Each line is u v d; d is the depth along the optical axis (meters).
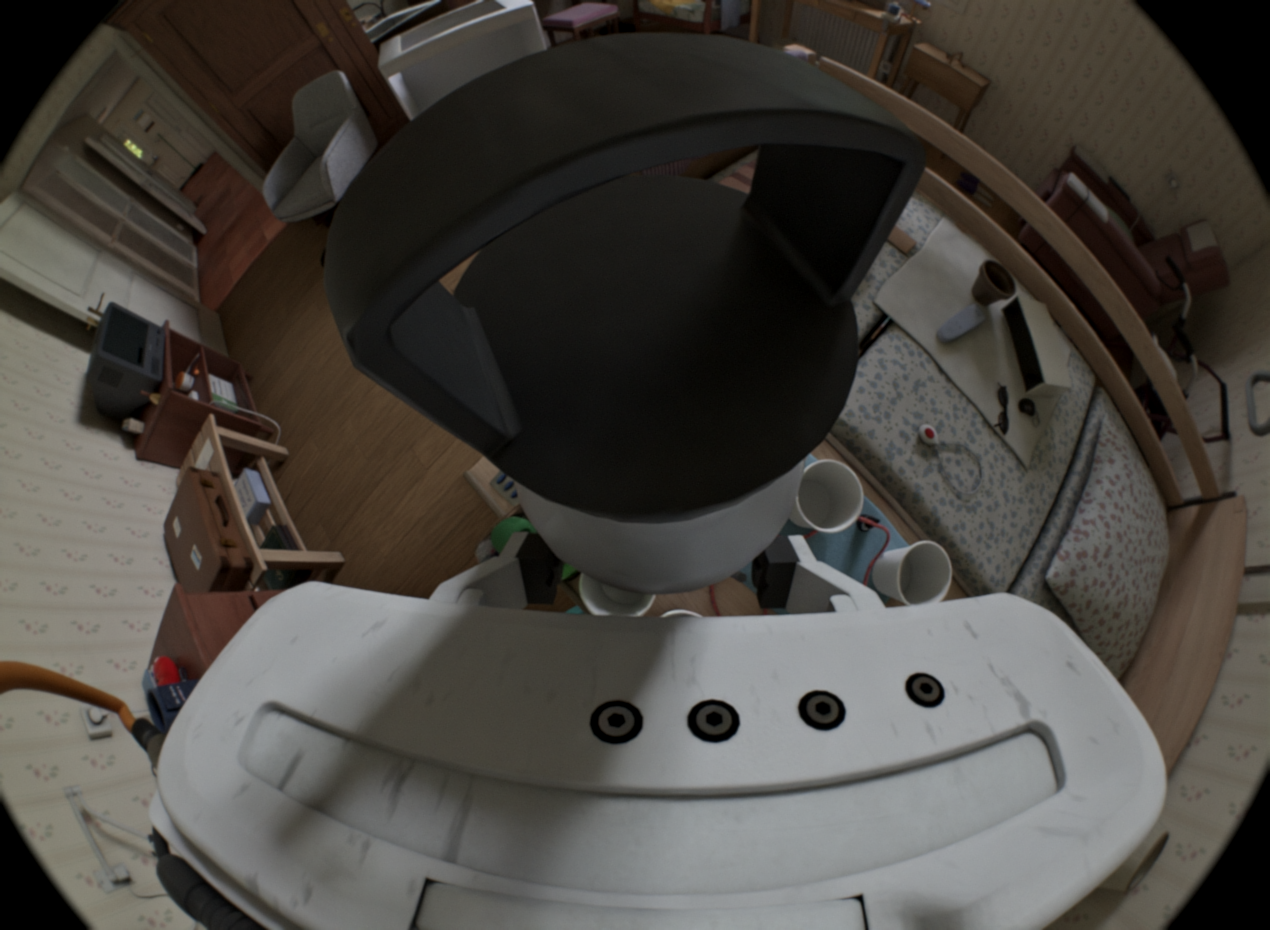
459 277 1.542
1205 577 0.316
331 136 1.166
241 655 0.058
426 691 0.059
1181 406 0.415
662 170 0.787
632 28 1.879
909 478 0.711
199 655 0.515
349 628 0.071
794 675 0.062
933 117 0.608
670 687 0.062
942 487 0.699
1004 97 0.917
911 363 0.745
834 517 0.474
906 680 0.056
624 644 0.071
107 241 0.866
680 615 0.500
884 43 0.961
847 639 0.068
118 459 0.781
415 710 0.055
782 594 0.113
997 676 0.052
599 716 0.057
